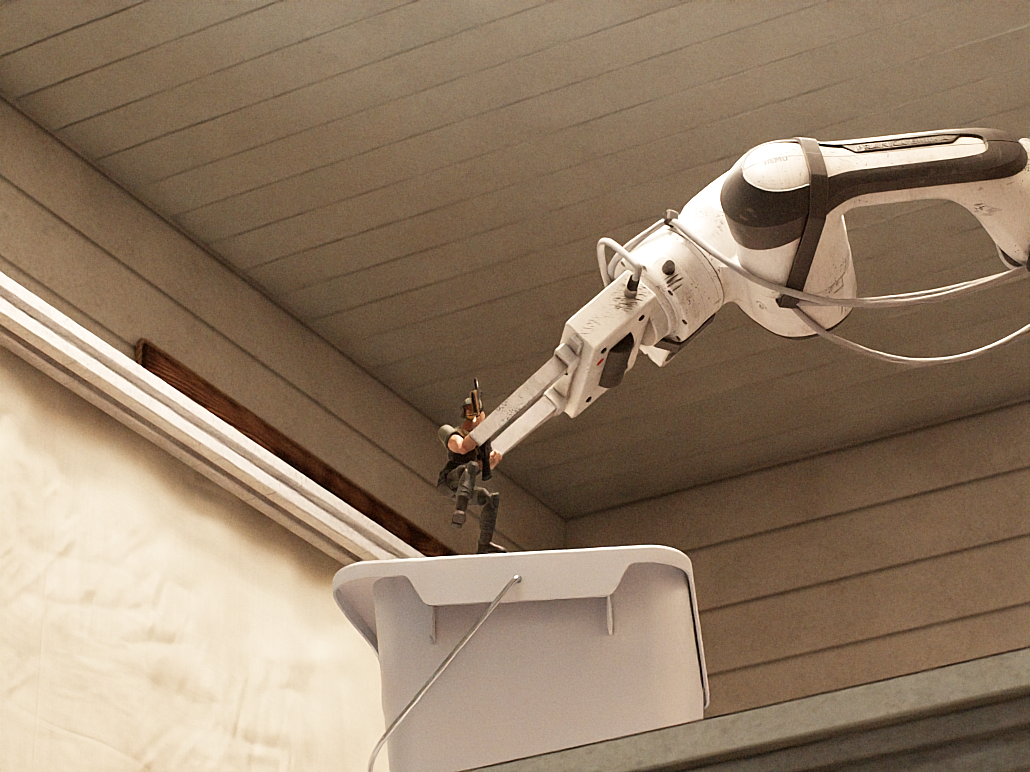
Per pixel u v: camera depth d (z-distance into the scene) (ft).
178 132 12.771
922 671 4.923
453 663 7.126
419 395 15.041
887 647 14.975
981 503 15.028
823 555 15.394
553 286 14.041
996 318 14.394
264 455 9.413
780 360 14.749
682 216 8.293
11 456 8.462
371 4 11.921
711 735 5.082
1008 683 4.823
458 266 13.857
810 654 15.194
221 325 13.601
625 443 15.570
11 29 12.031
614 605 7.143
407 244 13.666
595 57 12.291
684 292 8.126
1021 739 4.838
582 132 12.816
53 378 8.694
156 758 8.772
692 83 12.477
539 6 11.959
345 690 9.798
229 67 12.330
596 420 15.322
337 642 9.839
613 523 16.173
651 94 12.551
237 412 13.436
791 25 12.094
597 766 5.178
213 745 9.027
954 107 12.665
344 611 7.356
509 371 14.818
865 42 12.210
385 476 14.645
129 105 12.569
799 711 5.010
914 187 7.890
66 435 8.767
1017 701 4.838
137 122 12.688
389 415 14.834
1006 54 12.298
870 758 4.955
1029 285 14.088
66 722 8.414
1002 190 7.919
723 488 15.890
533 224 13.518
